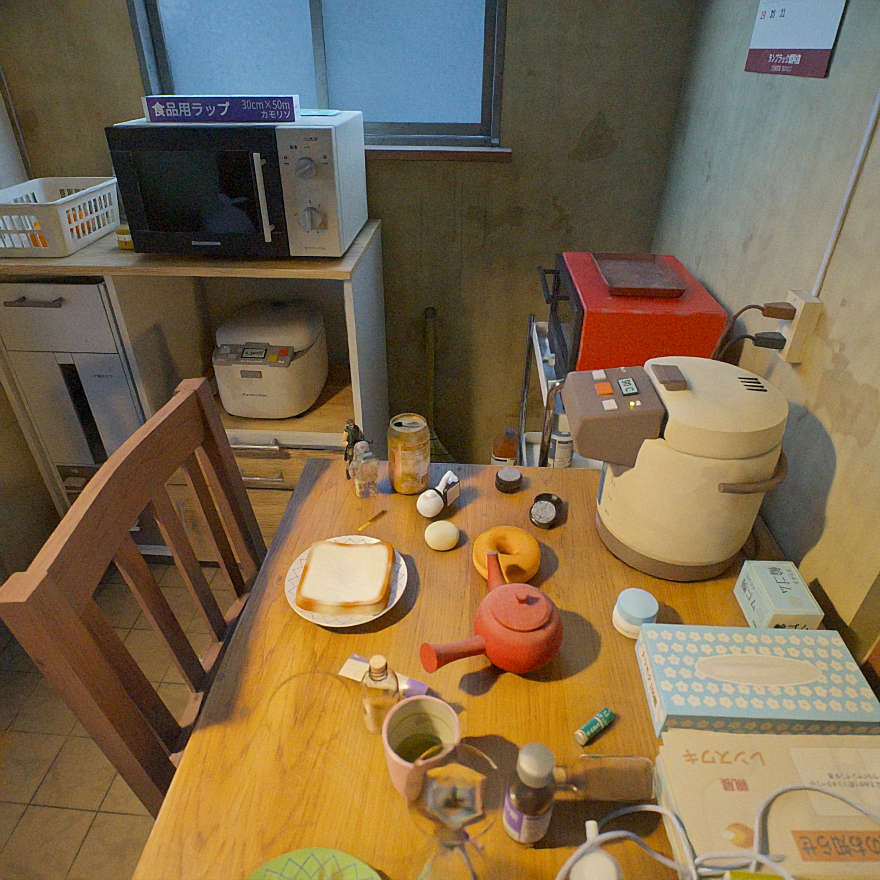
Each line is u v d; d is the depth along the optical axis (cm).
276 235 124.4
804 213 86.4
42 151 157.0
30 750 129.9
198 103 118.6
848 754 54.7
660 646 67.0
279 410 149.7
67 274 139.2
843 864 47.0
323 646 72.1
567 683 68.2
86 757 129.0
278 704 65.6
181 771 59.2
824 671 64.2
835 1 78.5
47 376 144.4
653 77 140.6
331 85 148.1
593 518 92.3
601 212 158.2
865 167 72.6
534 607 67.2
